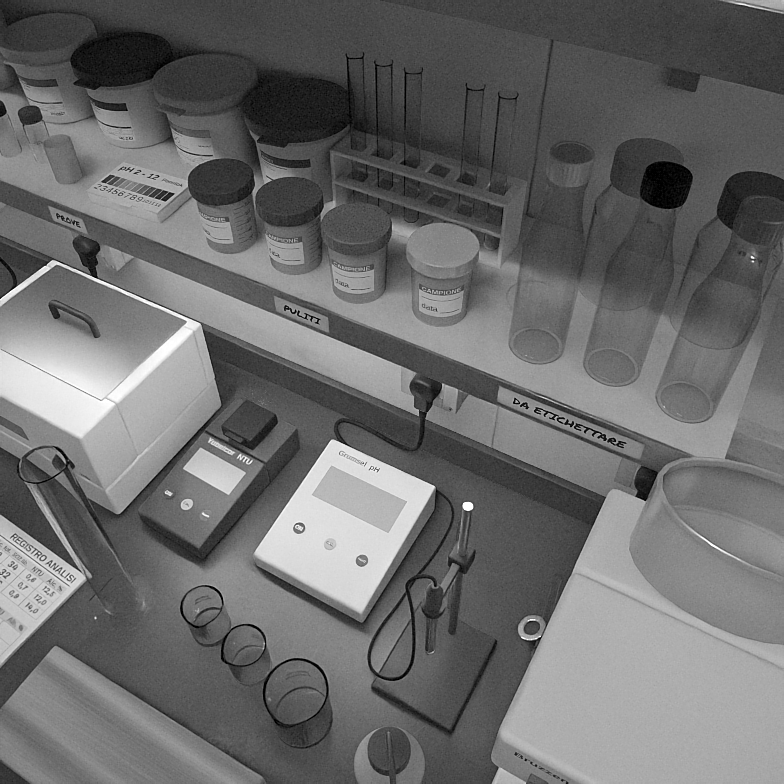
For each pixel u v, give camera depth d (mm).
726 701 489
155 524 1044
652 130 668
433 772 858
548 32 347
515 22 352
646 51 331
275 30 801
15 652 951
